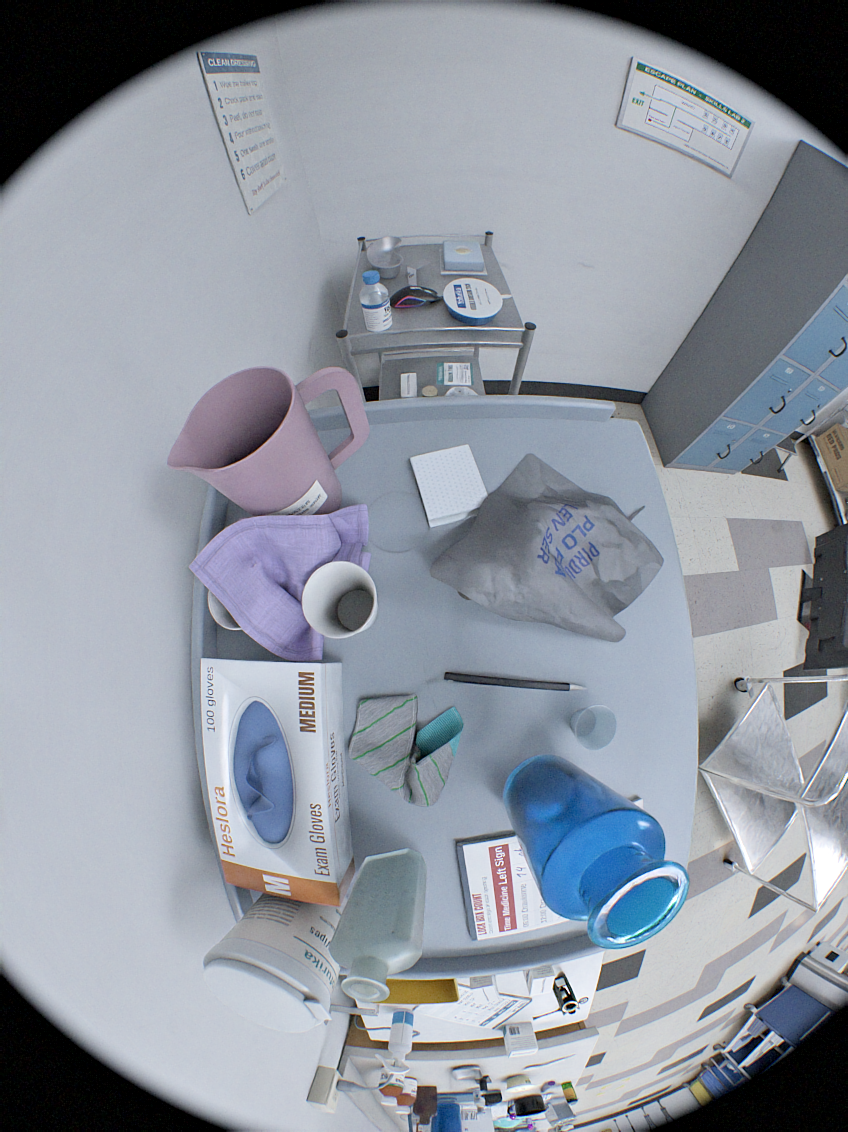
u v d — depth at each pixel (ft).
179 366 1.002
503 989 1.201
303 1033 0.710
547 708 1.076
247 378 0.780
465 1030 1.059
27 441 0.398
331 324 3.214
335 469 1.175
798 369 2.209
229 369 1.394
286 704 0.868
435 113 1.097
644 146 1.065
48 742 0.428
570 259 2.812
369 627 1.116
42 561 0.496
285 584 1.041
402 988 1.144
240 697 0.869
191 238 0.773
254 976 0.385
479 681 1.074
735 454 4.387
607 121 0.906
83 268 0.351
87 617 0.655
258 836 0.780
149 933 0.435
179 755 0.963
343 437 1.306
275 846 0.766
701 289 2.738
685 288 2.817
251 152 0.770
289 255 1.820
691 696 1.070
